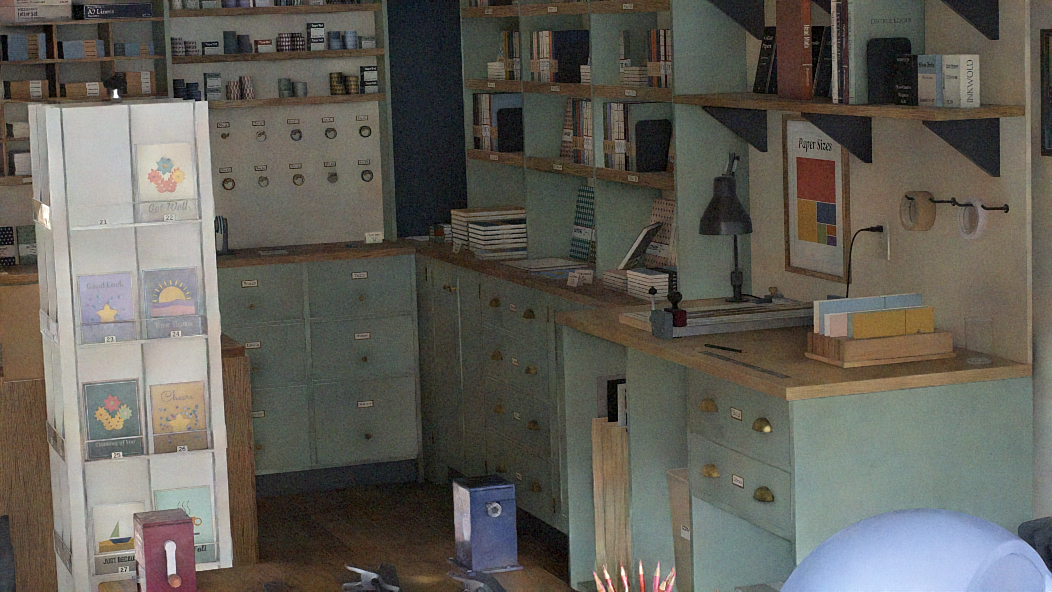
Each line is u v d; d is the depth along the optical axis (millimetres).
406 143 8715
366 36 8496
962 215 5387
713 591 5647
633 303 6527
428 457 8502
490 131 8153
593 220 7627
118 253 4690
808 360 5375
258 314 8199
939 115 5062
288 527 7813
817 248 6160
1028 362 5211
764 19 6381
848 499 5089
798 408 5021
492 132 8123
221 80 8407
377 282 8339
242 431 5854
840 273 6040
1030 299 5194
